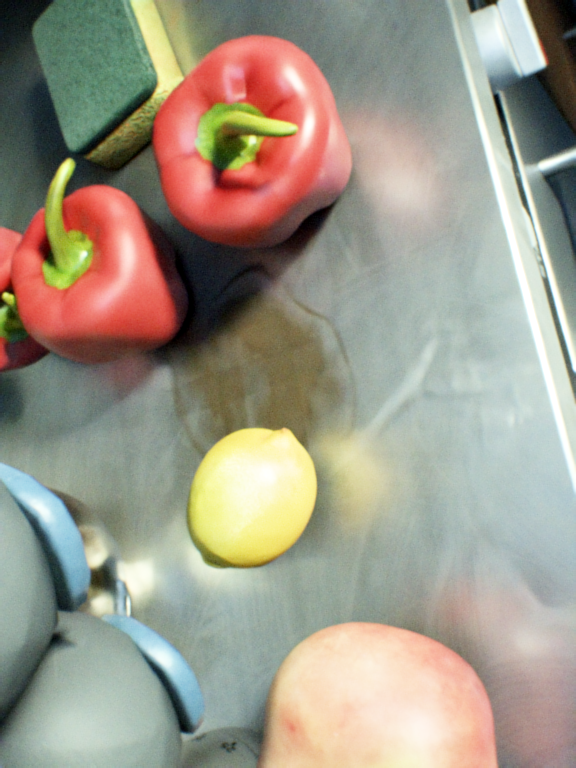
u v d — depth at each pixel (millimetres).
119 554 358
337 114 312
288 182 287
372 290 326
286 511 296
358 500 320
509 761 276
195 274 384
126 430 401
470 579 290
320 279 342
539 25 679
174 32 410
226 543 300
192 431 375
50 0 475
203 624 360
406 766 224
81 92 399
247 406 358
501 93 446
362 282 329
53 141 459
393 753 226
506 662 280
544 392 282
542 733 271
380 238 327
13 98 486
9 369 414
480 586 288
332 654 247
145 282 333
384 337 321
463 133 310
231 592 352
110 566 345
